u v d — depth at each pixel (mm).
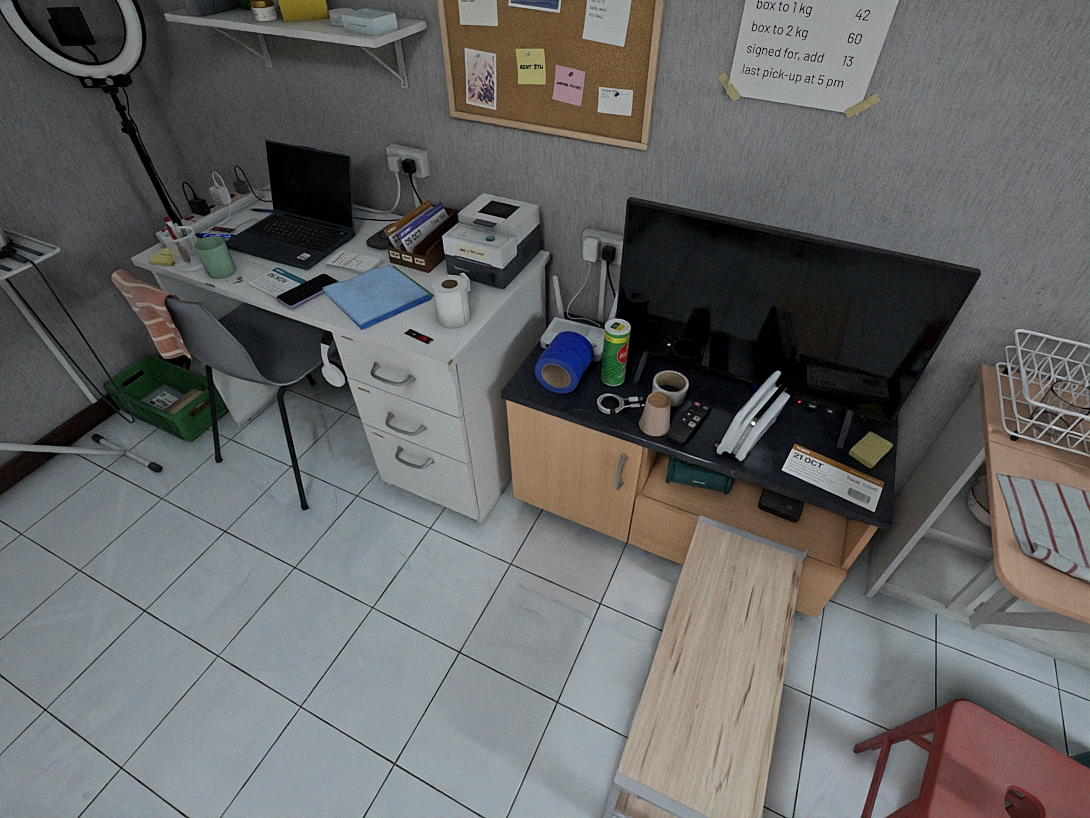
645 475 1600
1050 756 1022
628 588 1735
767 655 1220
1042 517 1054
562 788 1369
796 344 1368
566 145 1494
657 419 1408
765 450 1406
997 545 1015
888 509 1282
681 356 1541
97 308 2102
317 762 1408
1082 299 1206
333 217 1753
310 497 1976
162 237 1566
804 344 1358
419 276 1600
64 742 1436
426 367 1428
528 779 1382
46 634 1633
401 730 1459
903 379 1305
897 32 1064
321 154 1675
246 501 1964
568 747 1431
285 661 1582
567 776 1387
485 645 1613
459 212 1556
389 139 1727
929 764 1041
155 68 1964
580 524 1897
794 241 1215
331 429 2202
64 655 1591
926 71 1082
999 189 1149
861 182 1250
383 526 1892
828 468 1363
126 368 2268
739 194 1381
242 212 1877
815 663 1575
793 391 1457
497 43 1391
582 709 1494
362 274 1593
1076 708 1488
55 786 1368
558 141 1496
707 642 1240
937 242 1259
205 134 2066
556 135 1488
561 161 1529
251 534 1871
